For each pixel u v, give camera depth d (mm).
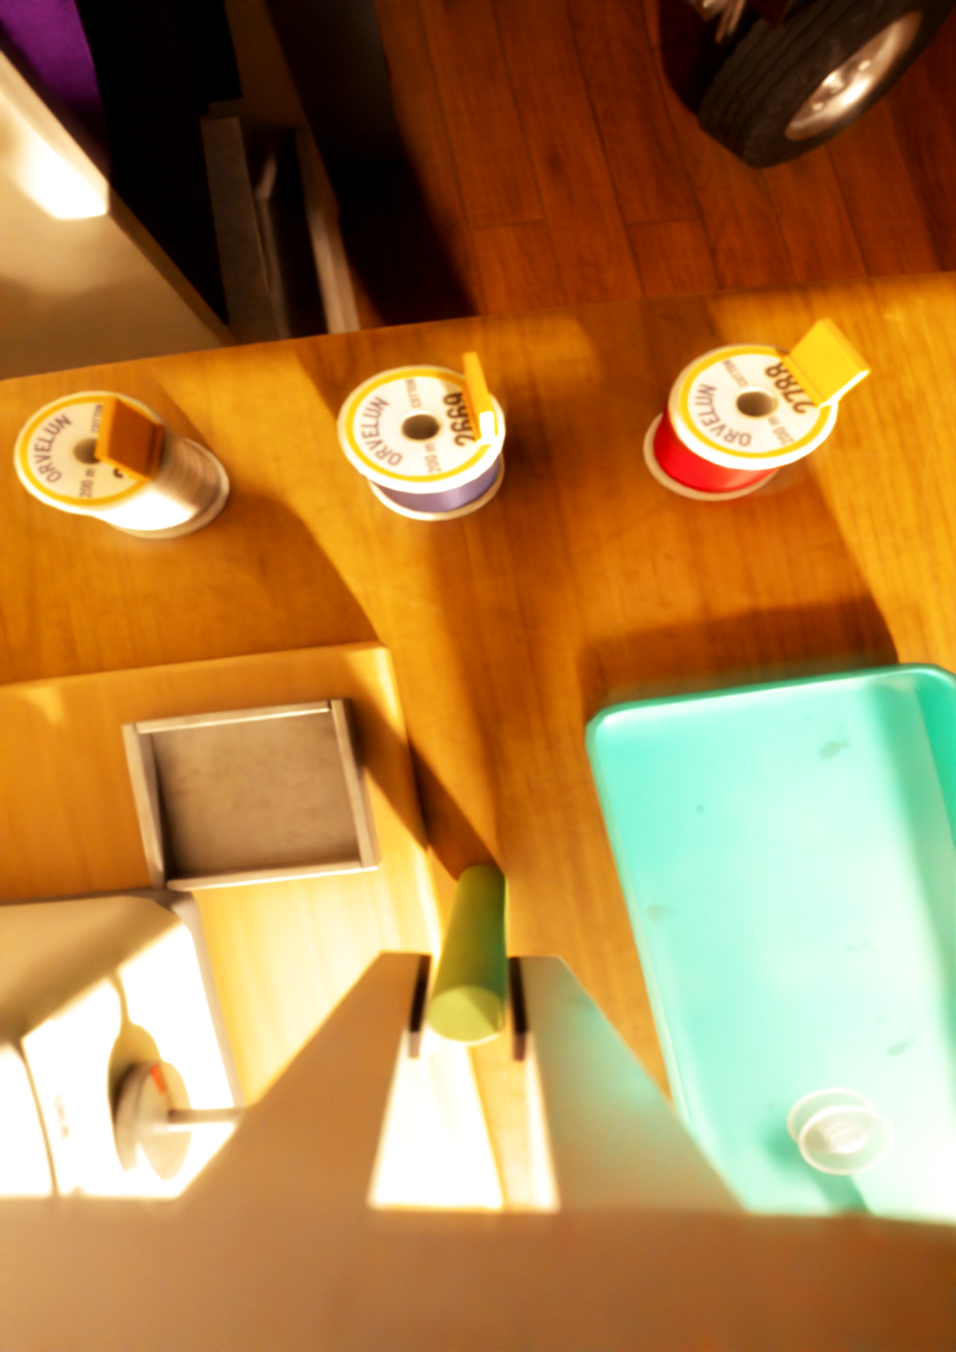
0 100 193
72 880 211
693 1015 215
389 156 1031
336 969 209
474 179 1047
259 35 716
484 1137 209
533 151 1047
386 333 227
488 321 227
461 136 1050
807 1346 50
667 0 1052
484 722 223
